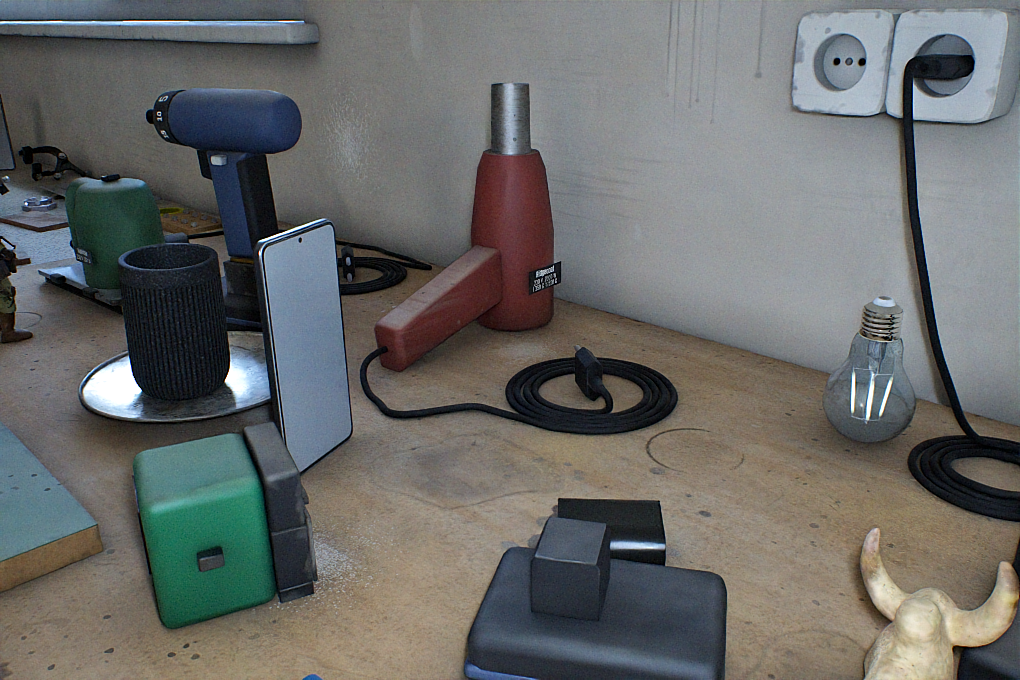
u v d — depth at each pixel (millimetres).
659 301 840
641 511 466
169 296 633
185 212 1346
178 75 1391
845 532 504
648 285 844
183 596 423
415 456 596
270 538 448
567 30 829
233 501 418
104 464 590
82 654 415
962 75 564
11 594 459
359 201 1140
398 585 462
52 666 408
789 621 432
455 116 969
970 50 571
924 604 342
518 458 591
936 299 656
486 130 941
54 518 493
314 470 579
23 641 424
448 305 755
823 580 462
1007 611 335
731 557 482
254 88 1244
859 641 418
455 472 574
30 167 1861
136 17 1621
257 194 767
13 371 745
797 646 415
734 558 482
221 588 430
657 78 774
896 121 642
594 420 633
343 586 462
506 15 878
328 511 531
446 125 983
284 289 527
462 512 529
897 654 343
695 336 821
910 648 340
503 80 904
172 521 408
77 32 1510
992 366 641
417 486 558
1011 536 498
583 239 886
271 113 718
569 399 680
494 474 571
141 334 646
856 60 623
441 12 941
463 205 1000
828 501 536
